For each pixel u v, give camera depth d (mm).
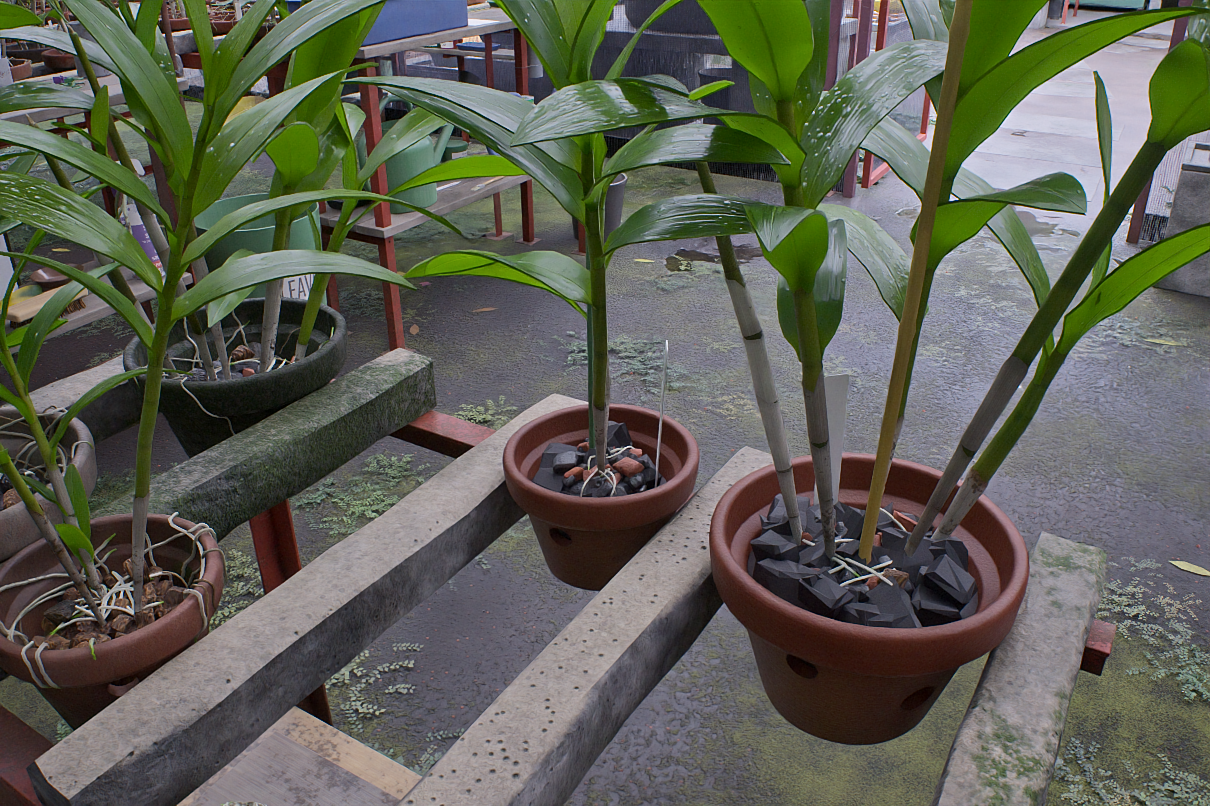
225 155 416
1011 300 2970
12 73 2006
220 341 802
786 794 1372
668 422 681
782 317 496
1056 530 1919
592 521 601
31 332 536
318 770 1038
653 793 1378
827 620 488
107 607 543
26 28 676
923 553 548
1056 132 4948
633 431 701
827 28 427
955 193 504
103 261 702
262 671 512
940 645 480
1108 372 2532
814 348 482
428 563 617
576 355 2655
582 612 545
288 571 1080
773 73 413
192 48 2681
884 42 3673
